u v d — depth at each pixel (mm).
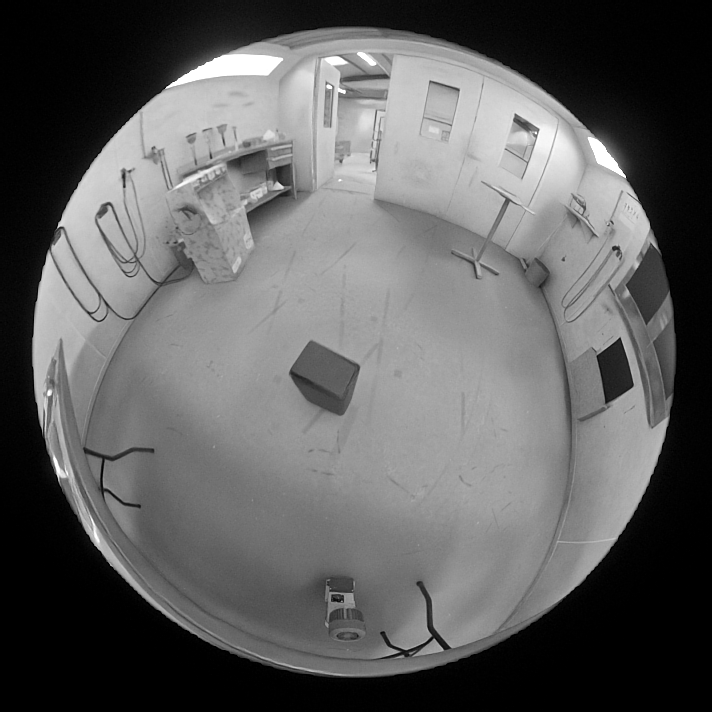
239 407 857
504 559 458
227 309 1138
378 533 628
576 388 885
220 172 758
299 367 620
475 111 659
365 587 464
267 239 1561
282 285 1260
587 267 821
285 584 436
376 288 1298
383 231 1723
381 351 1066
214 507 592
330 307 1188
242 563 460
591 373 742
